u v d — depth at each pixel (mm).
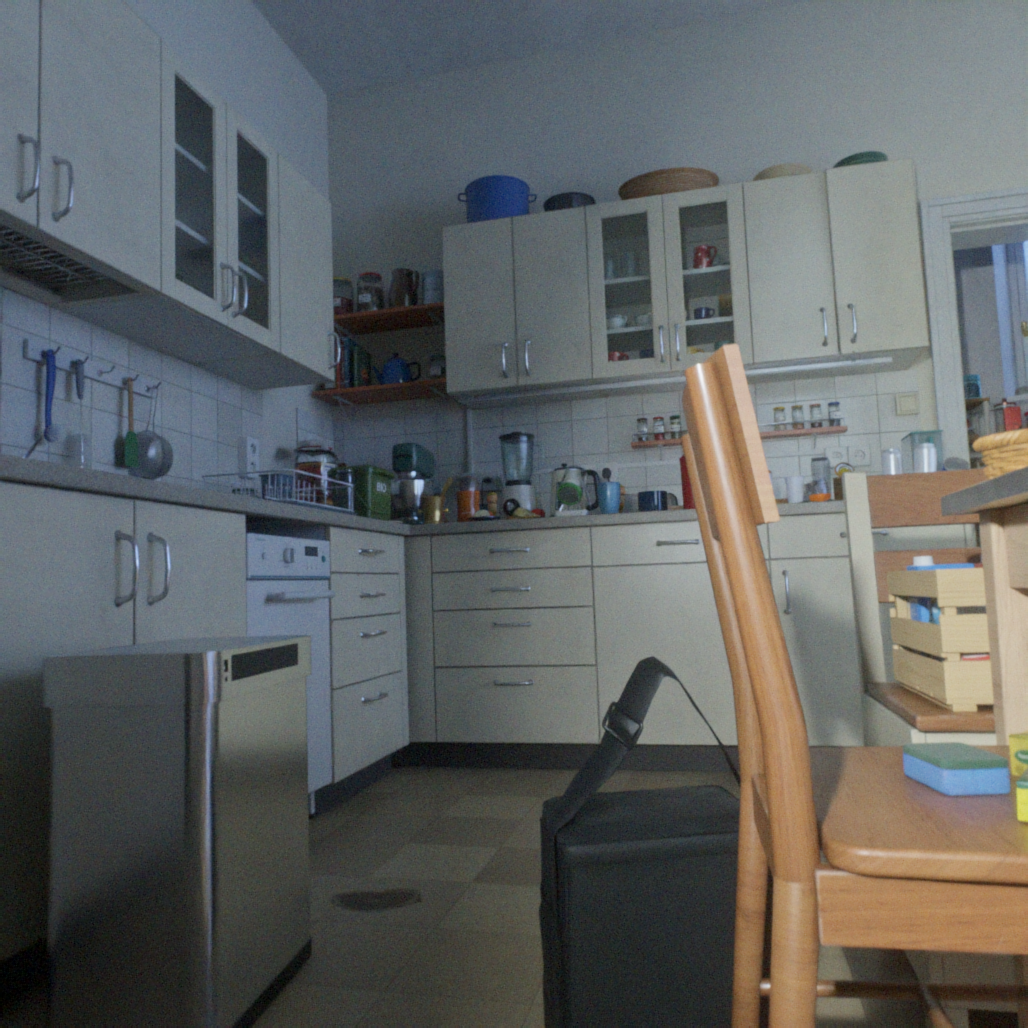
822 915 607
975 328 4325
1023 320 4344
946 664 1164
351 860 2023
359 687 2597
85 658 1191
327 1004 1319
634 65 3595
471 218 3442
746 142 3452
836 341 2983
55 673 1195
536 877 1858
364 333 3809
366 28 3501
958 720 1125
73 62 1869
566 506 3205
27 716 1355
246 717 1285
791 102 3419
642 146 3560
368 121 3893
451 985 1367
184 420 2732
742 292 3077
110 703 1180
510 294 3299
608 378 3198
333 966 1452
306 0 3322
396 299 3592
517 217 3315
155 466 2468
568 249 3254
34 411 2125
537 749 2971
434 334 3733
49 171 1781
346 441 3793
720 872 1079
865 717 1536
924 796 725
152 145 2126
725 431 651
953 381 3174
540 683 2914
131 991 1151
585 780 1114
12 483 1351
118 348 2443
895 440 3220
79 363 2227
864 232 2975
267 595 2100
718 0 3409
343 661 2497
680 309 3129
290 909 1413
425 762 3070
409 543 3073
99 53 1953
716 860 1078
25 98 1728
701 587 2803
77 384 2219
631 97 3588
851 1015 1229
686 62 3539
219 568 1901
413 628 3045
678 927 1072
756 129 3446
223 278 2409
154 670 1175
